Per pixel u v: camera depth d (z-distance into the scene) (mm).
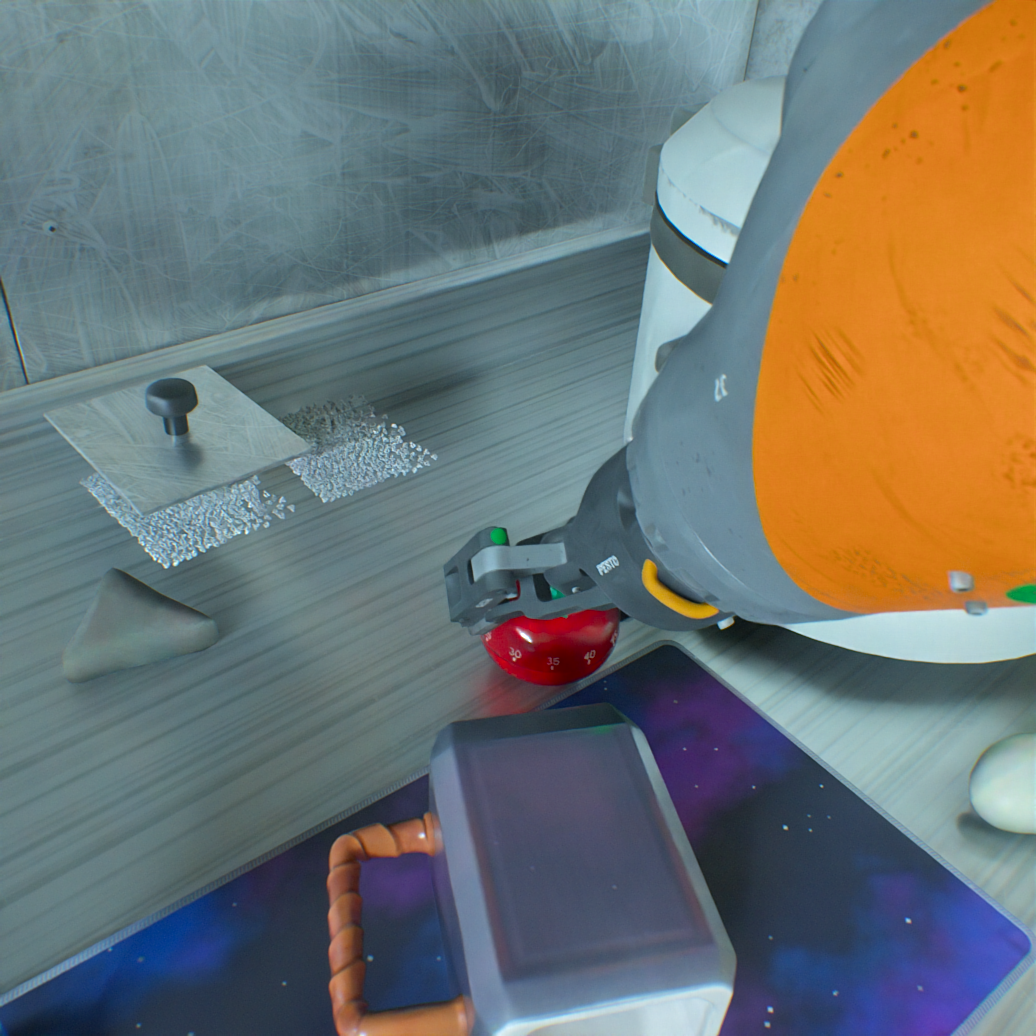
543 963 283
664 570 322
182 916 369
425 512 591
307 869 388
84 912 371
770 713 475
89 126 489
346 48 559
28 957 356
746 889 392
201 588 523
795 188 205
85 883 381
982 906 393
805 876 399
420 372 692
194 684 468
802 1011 353
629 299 810
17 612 500
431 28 589
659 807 330
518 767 340
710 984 286
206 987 348
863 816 425
